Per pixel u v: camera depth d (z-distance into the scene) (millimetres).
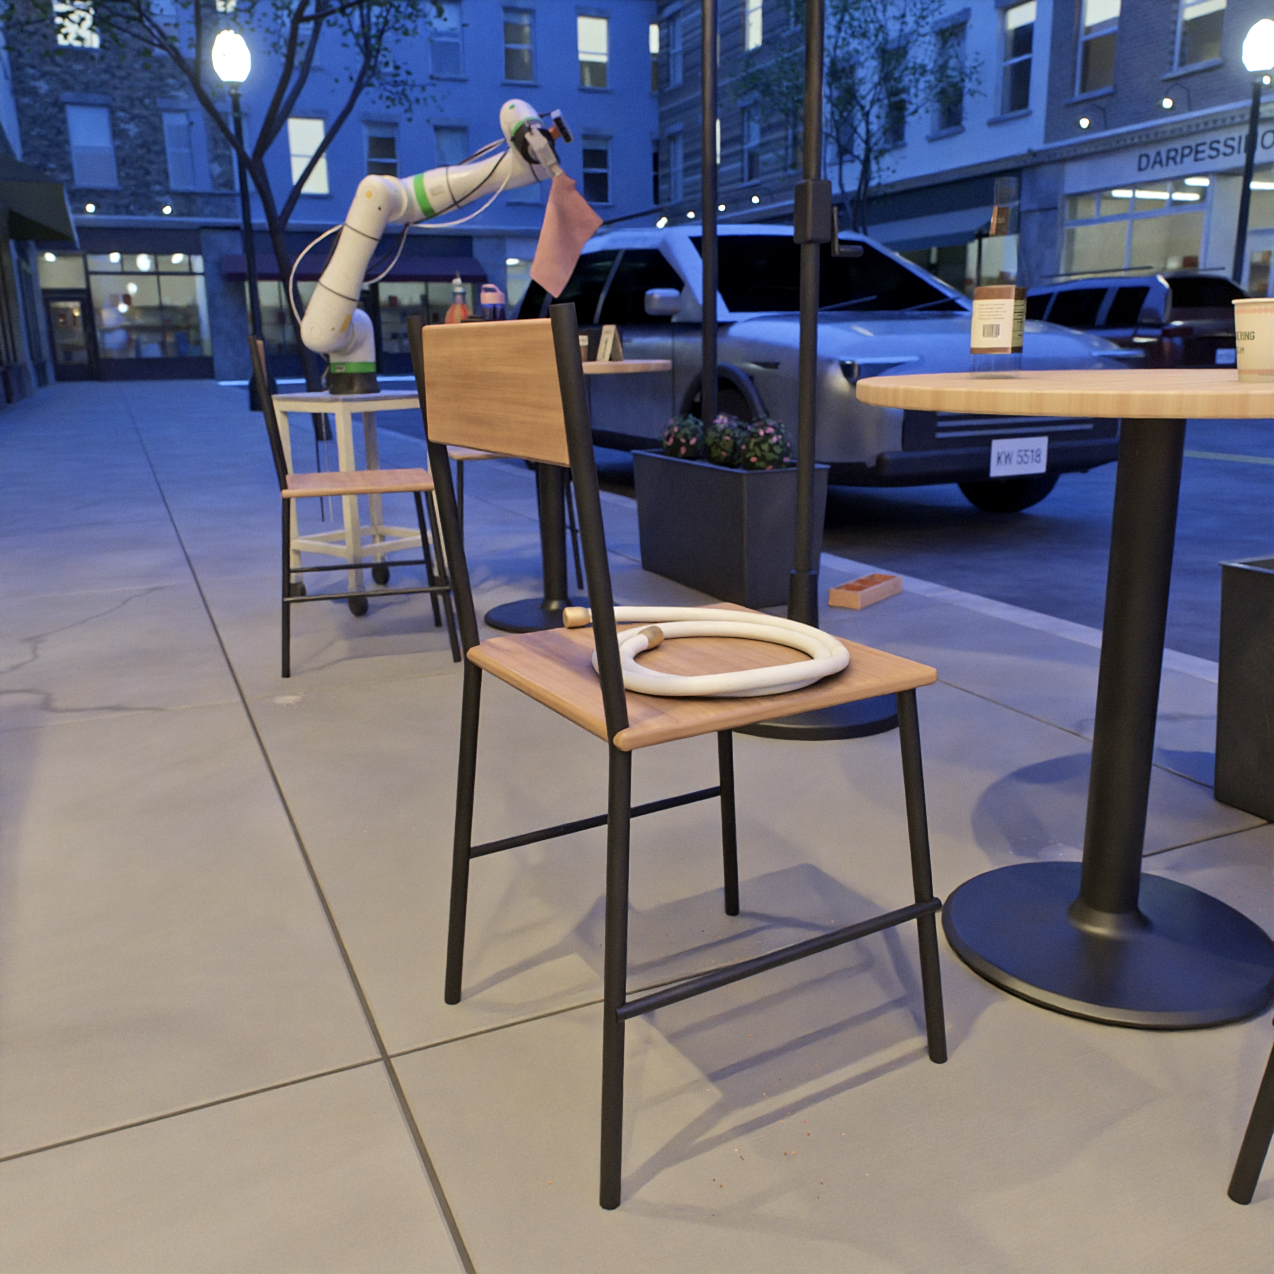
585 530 945
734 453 3648
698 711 1046
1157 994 1360
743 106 30287
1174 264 22127
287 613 2786
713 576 3593
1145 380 1268
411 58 31509
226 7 10637
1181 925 1506
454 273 32257
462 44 32074
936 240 22363
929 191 24098
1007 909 1561
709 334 4092
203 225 30128
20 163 13299
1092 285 14132
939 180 23441
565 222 2998
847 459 4697
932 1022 1265
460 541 1251
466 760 1320
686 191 33705
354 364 3443
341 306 3233
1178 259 22075
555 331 898
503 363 1016
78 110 28753
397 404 3449
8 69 27237
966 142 22839
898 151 24767
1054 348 5013
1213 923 1518
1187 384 1150
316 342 3261
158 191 29671
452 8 31890
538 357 954
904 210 24907
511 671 1191
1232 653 1901
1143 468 1341
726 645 1271
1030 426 4928
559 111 3022
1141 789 1438
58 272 31885
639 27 33946
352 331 3356
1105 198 21523
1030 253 21627
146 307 32731
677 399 5738
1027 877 1657
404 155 31989
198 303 33456
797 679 1078
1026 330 5138
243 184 14263
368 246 3195
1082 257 21729
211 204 30249
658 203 38176
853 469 4714
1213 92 17768
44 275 31761
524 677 1167
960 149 23017
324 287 3215
